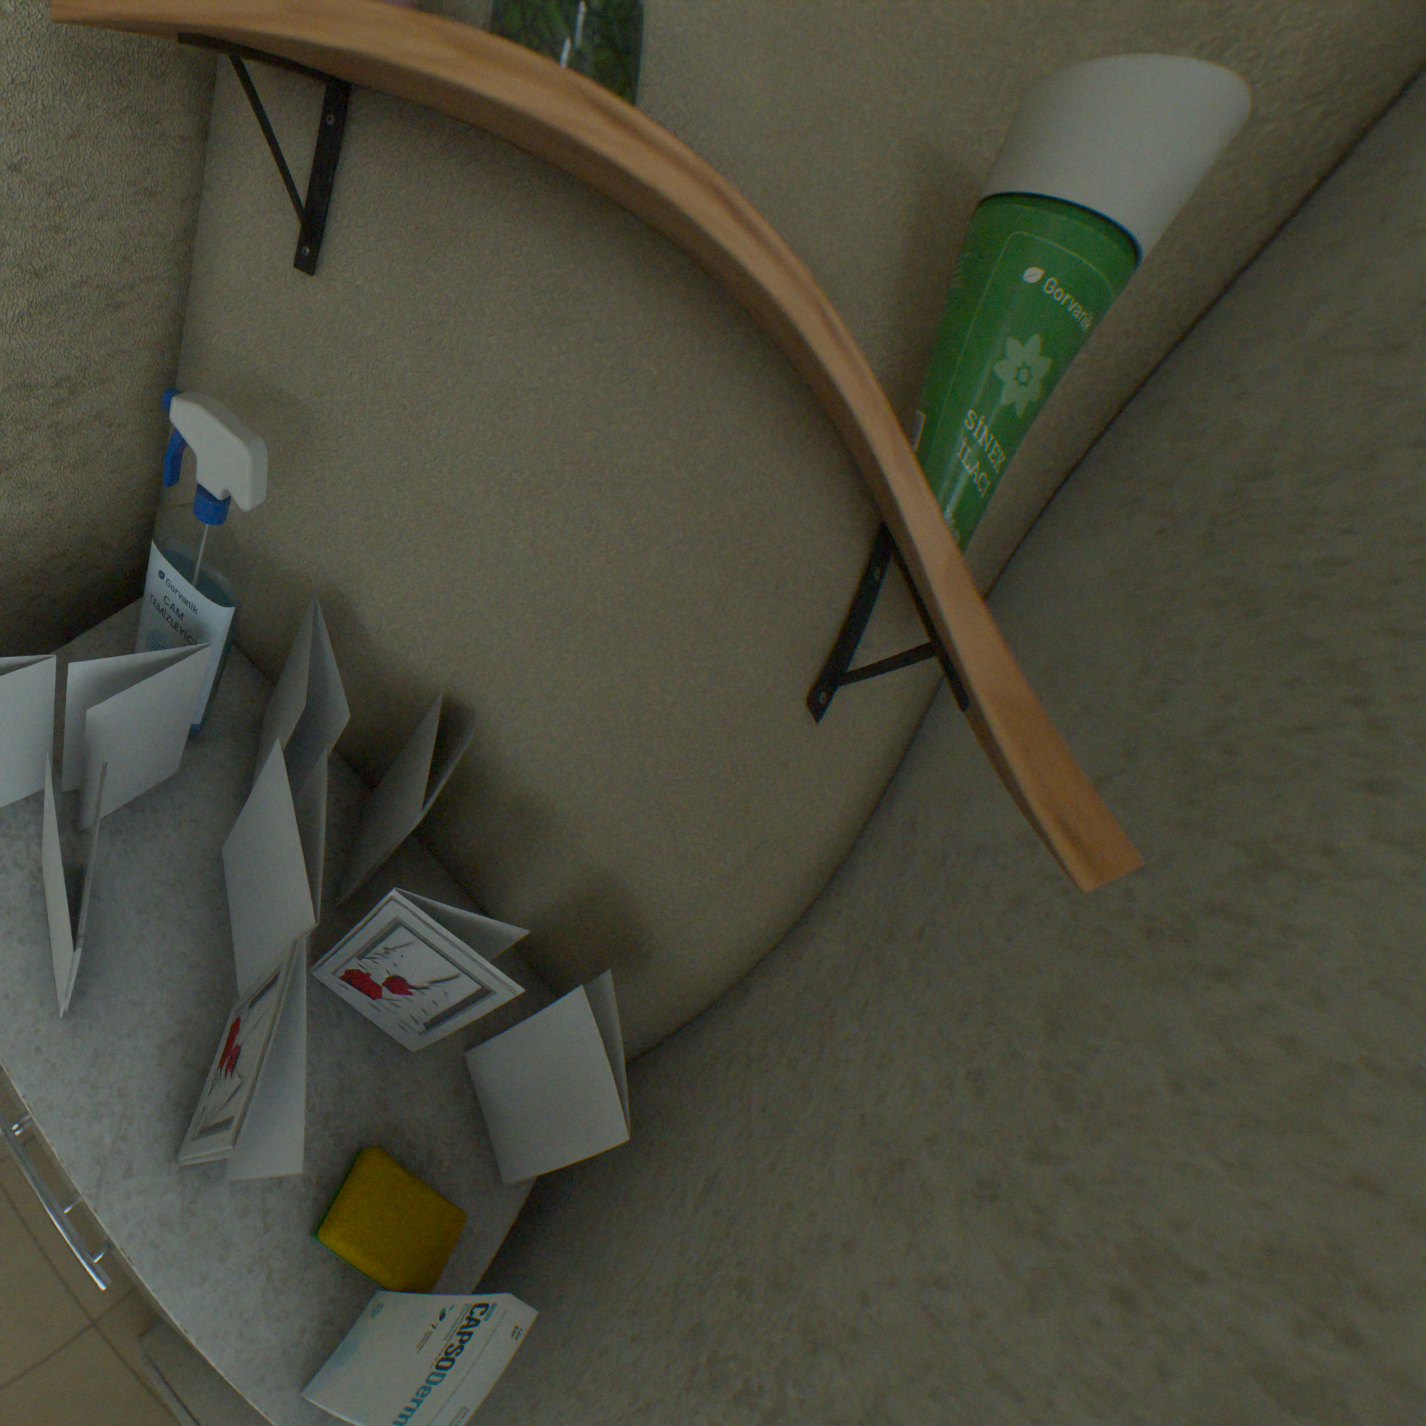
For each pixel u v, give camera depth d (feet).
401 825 1.158
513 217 0.831
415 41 0.414
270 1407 0.616
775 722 0.559
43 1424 1.814
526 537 1.037
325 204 1.143
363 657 1.536
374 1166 0.891
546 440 0.936
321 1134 1.032
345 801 1.602
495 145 0.798
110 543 2.034
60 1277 2.499
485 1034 1.140
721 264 0.314
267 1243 0.882
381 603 1.431
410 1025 1.093
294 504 1.579
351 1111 1.060
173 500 2.019
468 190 0.886
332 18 0.472
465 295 0.981
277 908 1.094
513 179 0.799
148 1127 1.055
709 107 0.355
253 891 1.237
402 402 1.198
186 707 1.440
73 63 1.028
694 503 0.684
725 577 0.649
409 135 0.937
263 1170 0.803
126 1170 0.994
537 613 1.059
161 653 1.317
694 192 0.241
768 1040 0.344
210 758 1.681
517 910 1.270
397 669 1.446
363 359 1.245
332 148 1.069
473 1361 0.360
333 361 1.316
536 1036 0.893
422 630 1.344
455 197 0.915
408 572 1.331
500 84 0.366
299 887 1.005
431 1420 0.300
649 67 0.441
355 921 1.367
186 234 1.496
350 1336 0.697
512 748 1.195
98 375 1.581
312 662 1.461
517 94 0.357
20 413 1.477
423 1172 0.941
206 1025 1.203
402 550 1.327
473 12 0.696
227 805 1.584
